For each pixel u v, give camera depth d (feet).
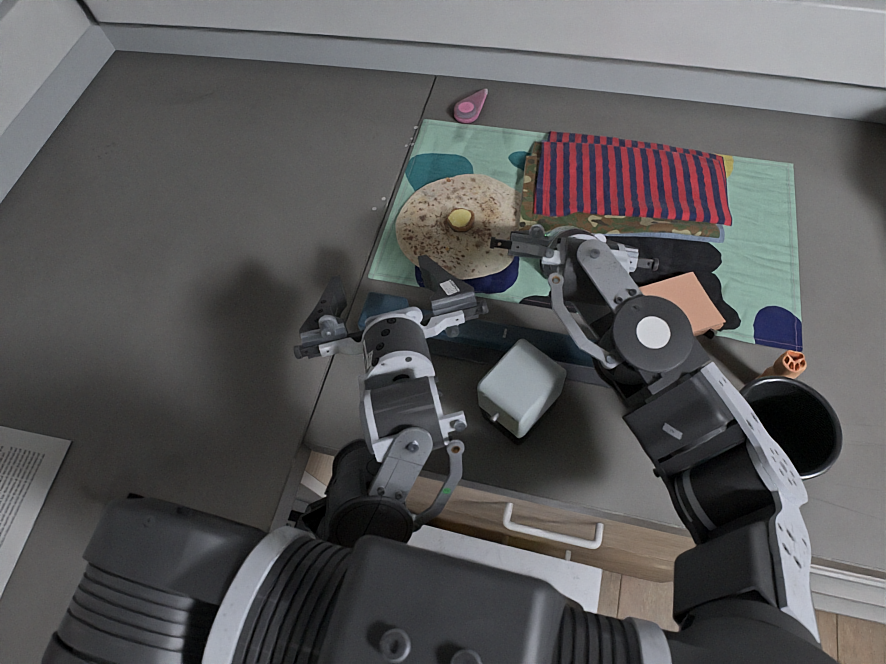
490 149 2.611
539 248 1.896
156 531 0.879
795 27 2.124
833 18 2.056
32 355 2.316
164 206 2.636
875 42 2.090
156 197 2.668
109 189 2.723
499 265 2.294
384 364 1.448
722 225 2.272
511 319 2.195
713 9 2.147
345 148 2.702
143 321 2.344
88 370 2.258
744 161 2.453
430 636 0.735
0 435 2.146
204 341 2.272
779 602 0.968
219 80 3.032
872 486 1.793
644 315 1.424
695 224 2.254
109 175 2.769
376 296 2.123
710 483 1.382
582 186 2.396
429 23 2.514
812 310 2.100
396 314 1.561
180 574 0.862
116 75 3.145
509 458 1.946
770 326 2.082
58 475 2.059
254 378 2.175
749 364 2.024
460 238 2.371
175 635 0.853
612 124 2.624
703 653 0.819
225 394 2.154
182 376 2.206
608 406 2.000
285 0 2.579
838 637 4.054
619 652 0.798
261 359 2.210
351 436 2.033
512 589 0.754
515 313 2.205
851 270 2.163
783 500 1.256
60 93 2.976
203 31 3.000
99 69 3.191
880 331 2.036
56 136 2.949
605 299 1.461
